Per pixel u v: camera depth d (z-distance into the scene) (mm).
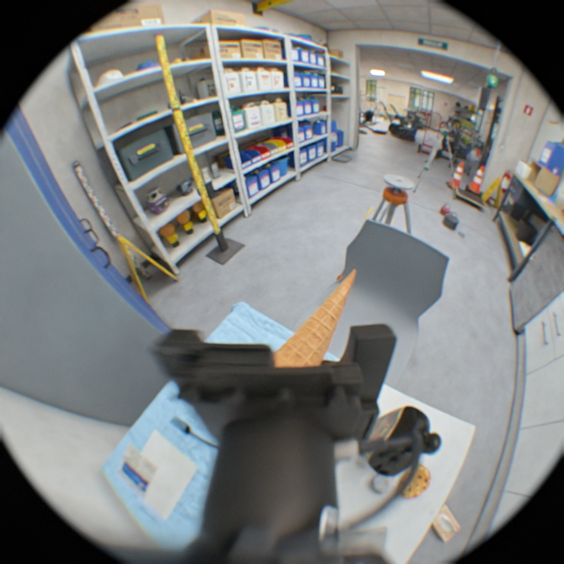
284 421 70
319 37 1775
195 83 1229
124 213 1410
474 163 3998
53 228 239
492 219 2013
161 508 222
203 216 1888
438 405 883
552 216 634
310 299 1448
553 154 616
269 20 1106
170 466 302
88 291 370
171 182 1676
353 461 307
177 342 84
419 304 717
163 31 498
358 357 86
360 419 98
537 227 1263
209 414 74
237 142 2067
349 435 77
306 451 60
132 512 193
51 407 270
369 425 103
